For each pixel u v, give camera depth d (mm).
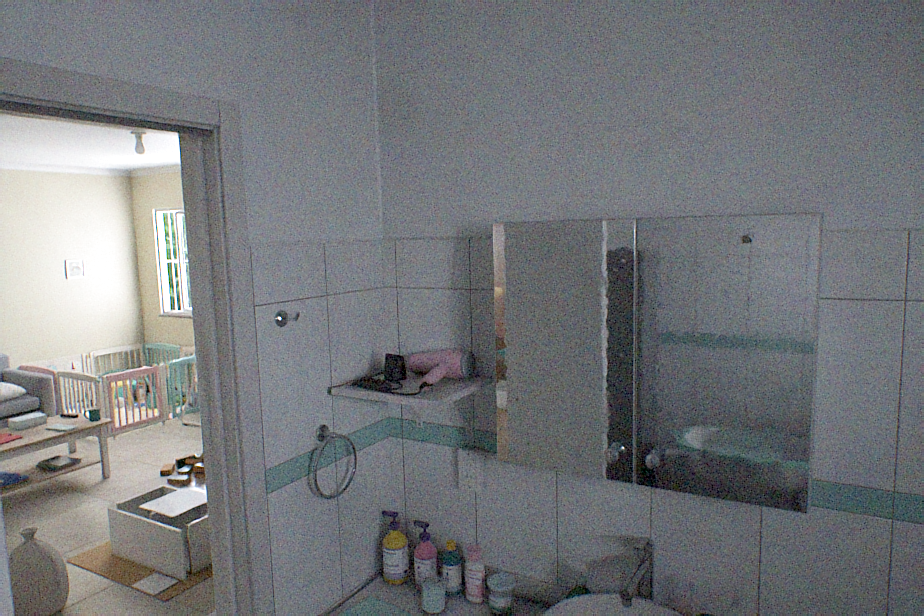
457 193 1787
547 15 1601
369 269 1889
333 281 1756
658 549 1622
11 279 6476
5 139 4971
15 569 3124
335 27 1727
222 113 1410
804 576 1460
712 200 1463
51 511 4424
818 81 1335
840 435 1391
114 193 7357
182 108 1325
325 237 1725
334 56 1728
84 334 7126
